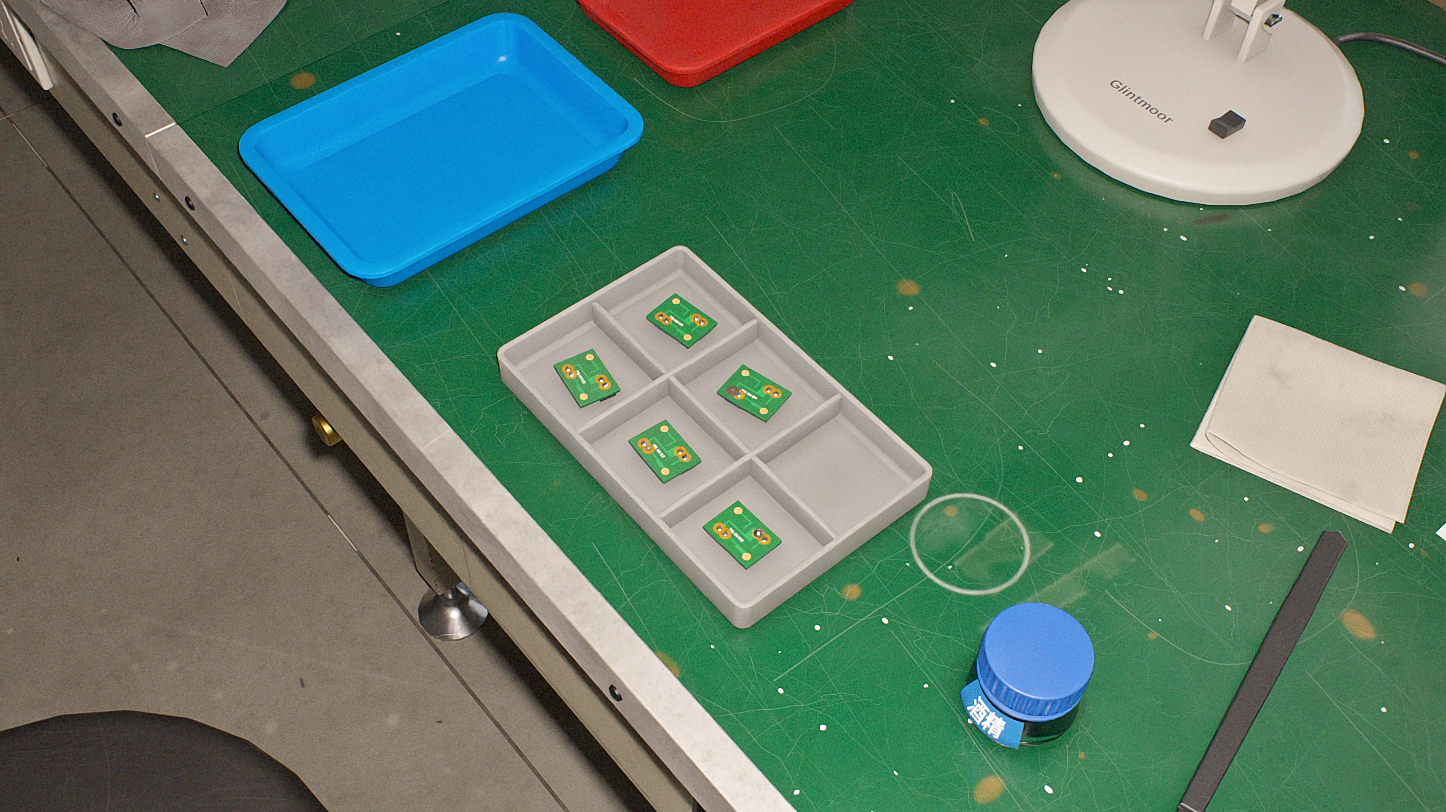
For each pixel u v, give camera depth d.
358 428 0.896
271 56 0.903
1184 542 0.704
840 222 0.828
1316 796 0.628
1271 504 0.719
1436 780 0.633
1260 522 0.712
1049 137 0.875
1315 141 0.846
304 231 0.814
